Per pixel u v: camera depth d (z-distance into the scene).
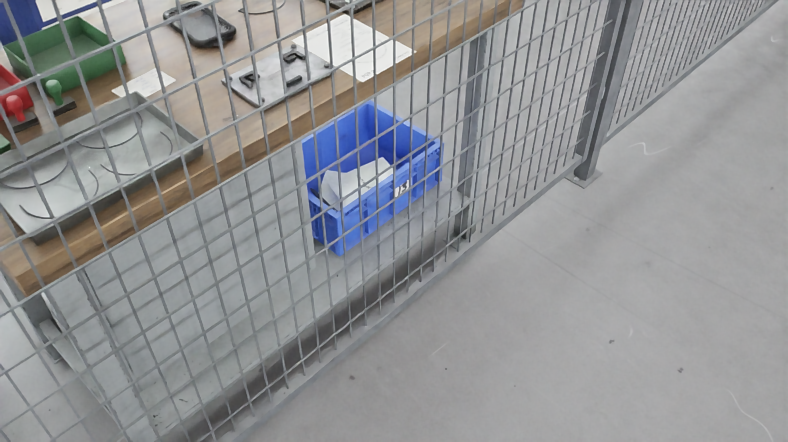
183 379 1.599
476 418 1.732
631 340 1.895
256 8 1.535
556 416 1.737
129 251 1.244
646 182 2.337
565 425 1.720
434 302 1.984
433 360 1.850
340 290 1.782
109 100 1.297
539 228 2.187
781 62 2.849
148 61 1.388
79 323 1.065
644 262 2.091
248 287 1.550
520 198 2.092
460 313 1.957
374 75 1.284
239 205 1.393
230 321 1.565
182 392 1.575
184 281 1.389
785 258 2.103
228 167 1.202
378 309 1.966
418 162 1.923
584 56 2.870
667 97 2.674
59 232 0.958
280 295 1.770
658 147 2.465
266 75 1.337
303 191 1.519
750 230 2.184
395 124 1.408
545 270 2.068
